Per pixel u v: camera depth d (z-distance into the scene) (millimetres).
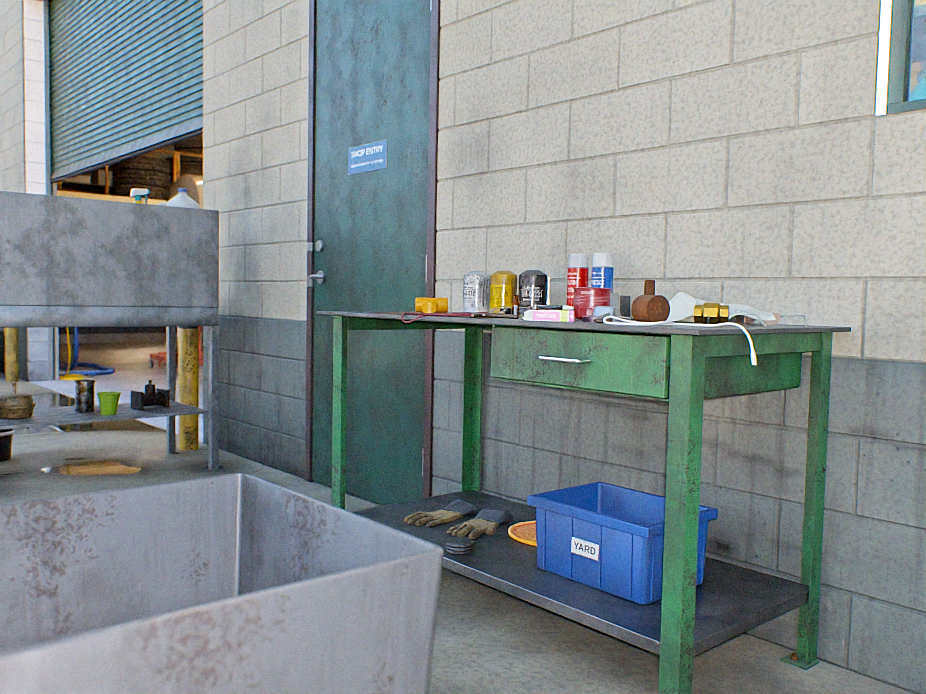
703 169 2384
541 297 2706
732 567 2285
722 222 2343
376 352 3653
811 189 2144
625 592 2015
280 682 884
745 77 2277
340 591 921
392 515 2755
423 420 3410
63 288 3786
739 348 1816
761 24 2237
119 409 4292
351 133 3756
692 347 1685
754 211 2268
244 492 1420
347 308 3820
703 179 2385
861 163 2047
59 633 1235
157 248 4057
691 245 2422
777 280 2225
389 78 3525
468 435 3134
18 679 708
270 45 4310
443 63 3254
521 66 2928
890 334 2005
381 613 964
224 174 4766
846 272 2082
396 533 1091
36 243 3700
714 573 2231
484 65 3079
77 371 8932
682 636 1728
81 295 3839
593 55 2680
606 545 2052
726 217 2333
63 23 7914
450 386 3280
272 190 4335
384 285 3593
